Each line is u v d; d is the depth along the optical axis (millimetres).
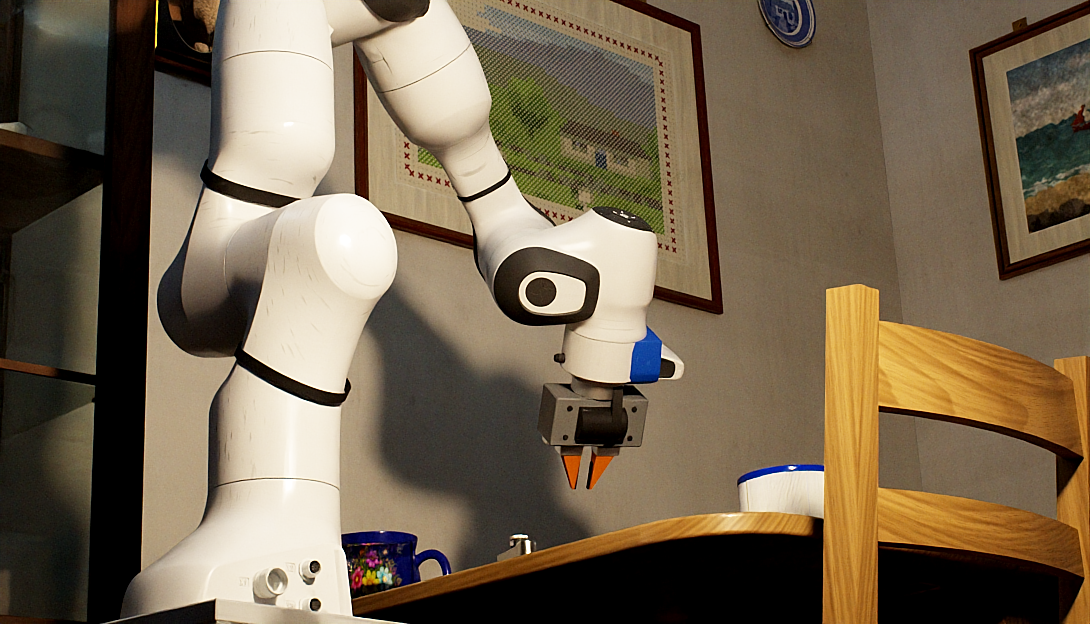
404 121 1977
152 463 2348
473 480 2701
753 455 3138
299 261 1624
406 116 1970
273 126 1710
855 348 1604
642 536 1692
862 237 3530
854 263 3489
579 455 2137
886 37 3715
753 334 3228
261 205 1742
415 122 1971
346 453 2559
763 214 3343
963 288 3462
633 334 2082
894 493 1614
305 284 1624
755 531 1668
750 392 3179
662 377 2116
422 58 1942
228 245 1688
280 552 1557
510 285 2033
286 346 1629
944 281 3495
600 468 2155
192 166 2520
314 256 1618
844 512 1576
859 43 3711
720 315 3183
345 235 1624
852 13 3724
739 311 3220
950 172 3537
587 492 2850
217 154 1723
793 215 3403
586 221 2062
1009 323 3376
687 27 3325
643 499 2929
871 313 1622
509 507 2734
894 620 2071
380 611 1933
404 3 1830
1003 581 1960
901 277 3567
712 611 2040
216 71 1754
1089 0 3376
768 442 3174
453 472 2680
